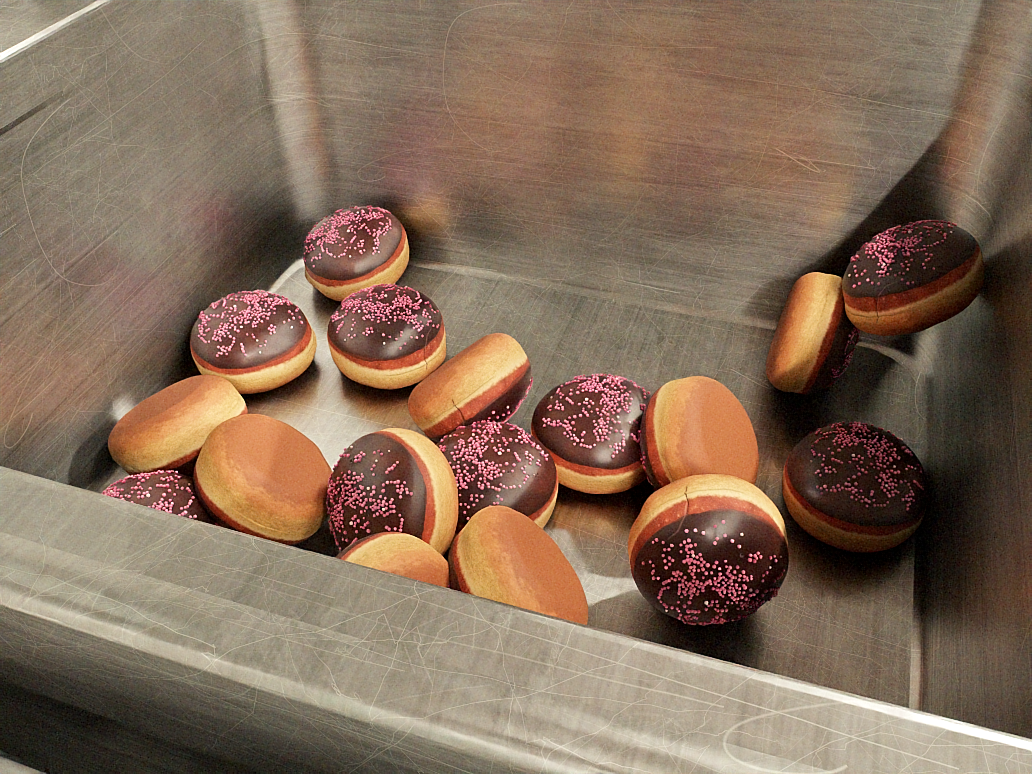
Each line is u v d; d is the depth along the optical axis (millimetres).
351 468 529
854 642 517
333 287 741
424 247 796
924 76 589
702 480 491
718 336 723
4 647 247
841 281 630
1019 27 547
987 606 420
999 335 512
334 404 673
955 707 430
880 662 508
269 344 660
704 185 682
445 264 798
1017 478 422
